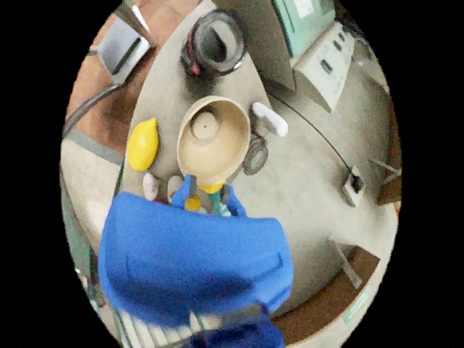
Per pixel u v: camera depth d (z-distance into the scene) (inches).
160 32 11.39
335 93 6.12
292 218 12.01
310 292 6.91
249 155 11.14
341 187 7.85
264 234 3.91
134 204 2.02
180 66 5.66
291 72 9.11
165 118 7.50
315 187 10.66
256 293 2.10
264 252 3.33
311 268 8.24
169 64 5.05
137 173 8.20
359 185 4.58
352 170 6.12
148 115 6.31
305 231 10.37
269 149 16.37
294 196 12.47
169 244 2.10
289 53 7.07
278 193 14.09
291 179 13.21
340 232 6.72
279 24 4.49
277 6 2.72
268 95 18.39
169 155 9.78
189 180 4.28
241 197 17.99
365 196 4.34
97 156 13.71
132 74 13.59
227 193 4.97
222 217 3.57
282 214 13.06
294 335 2.98
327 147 10.02
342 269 4.46
